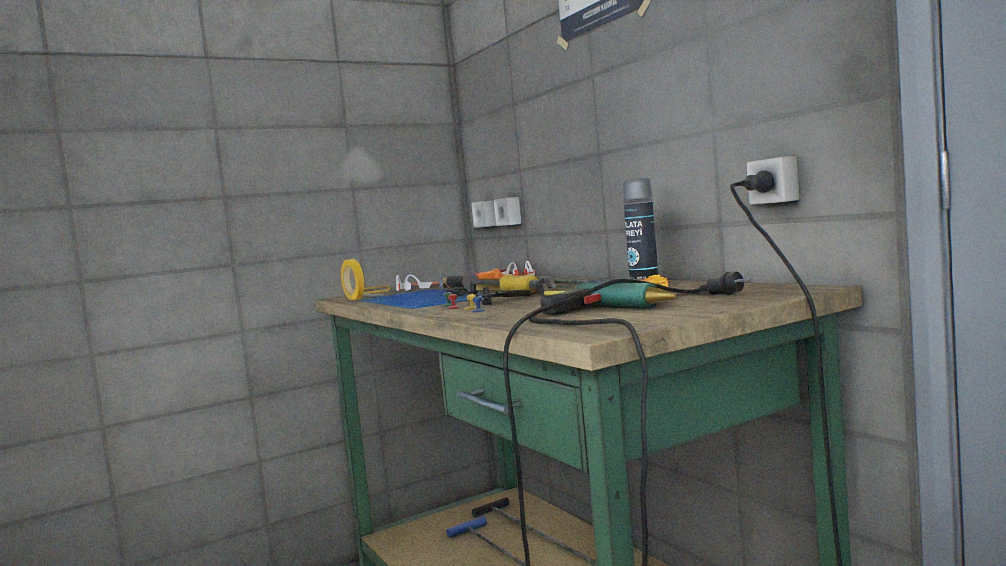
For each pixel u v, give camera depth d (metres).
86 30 1.901
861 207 1.253
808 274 1.361
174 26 2.010
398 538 2.043
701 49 1.515
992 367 1.104
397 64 2.354
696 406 1.150
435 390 2.454
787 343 1.261
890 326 1.235
